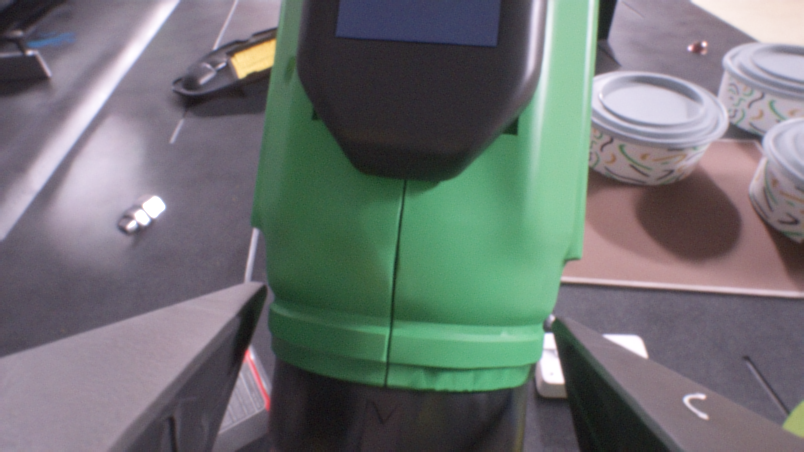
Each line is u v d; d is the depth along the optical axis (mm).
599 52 916
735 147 661
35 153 733
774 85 646
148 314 78
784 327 448
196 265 534
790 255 510
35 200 632
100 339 67
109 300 501
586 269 505
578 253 93
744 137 685
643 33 976
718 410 71
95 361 61
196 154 701
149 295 504
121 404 53
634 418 69
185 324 76
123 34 1080
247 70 834
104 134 752
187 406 63
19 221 601
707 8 3552
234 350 85
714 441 62
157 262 540
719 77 823
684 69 850
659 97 625
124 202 623
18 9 1230
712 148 661
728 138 684
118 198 629
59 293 510
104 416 50
